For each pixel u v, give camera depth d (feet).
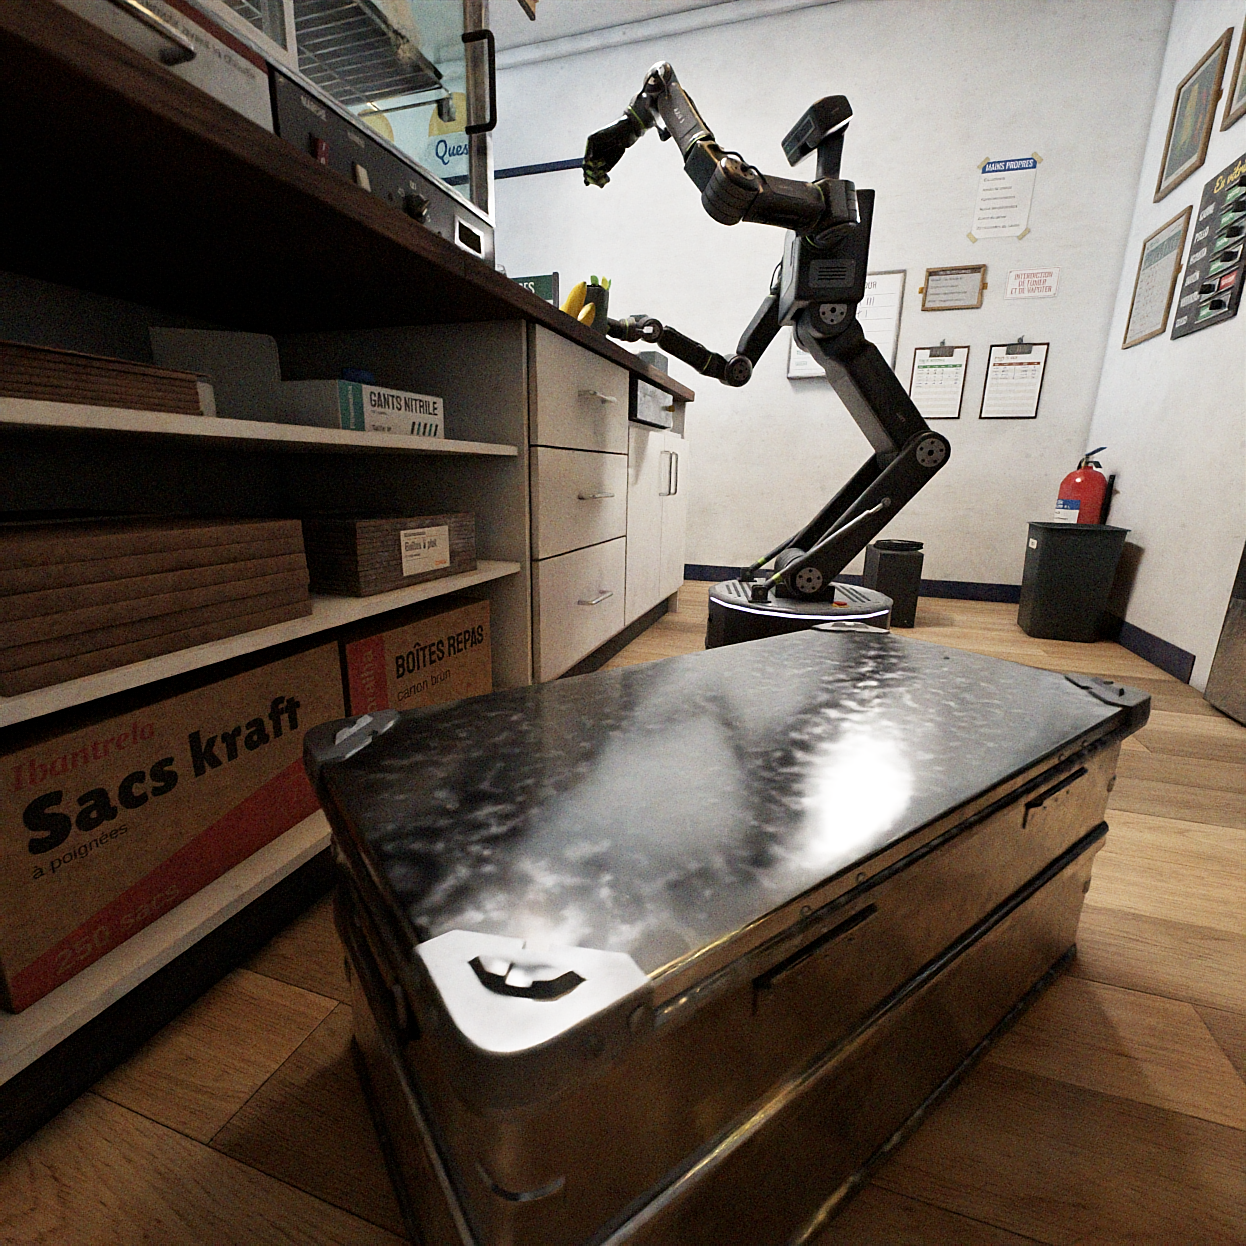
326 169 2.164
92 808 1.877
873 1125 1.682
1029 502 9.412
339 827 1.448
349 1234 1.576
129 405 1.816
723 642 5.648
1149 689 5.836
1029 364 8.996
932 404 9.496
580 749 1.740
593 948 1.015
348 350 4.193
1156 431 7.093
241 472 4.320
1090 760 1.949
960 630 7.966
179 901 2.182
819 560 5.379
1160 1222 1.634
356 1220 1.606
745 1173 1.320
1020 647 7.212
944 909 1.646
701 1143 1.192
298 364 4.345
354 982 1.866
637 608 6.544
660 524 7.107
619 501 5.644
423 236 2.682
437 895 1.134
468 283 3.076
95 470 3.464
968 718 2.018
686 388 7.495
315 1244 1.555
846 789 1.546
